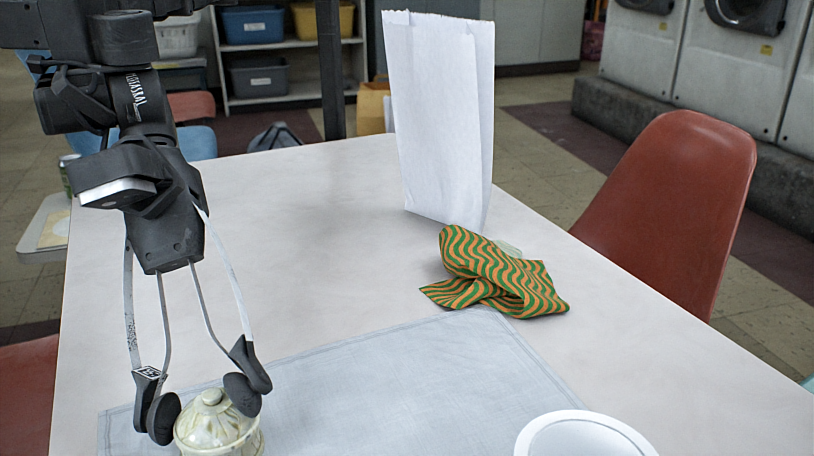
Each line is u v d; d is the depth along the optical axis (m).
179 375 0.580
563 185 2.882
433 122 0.782
